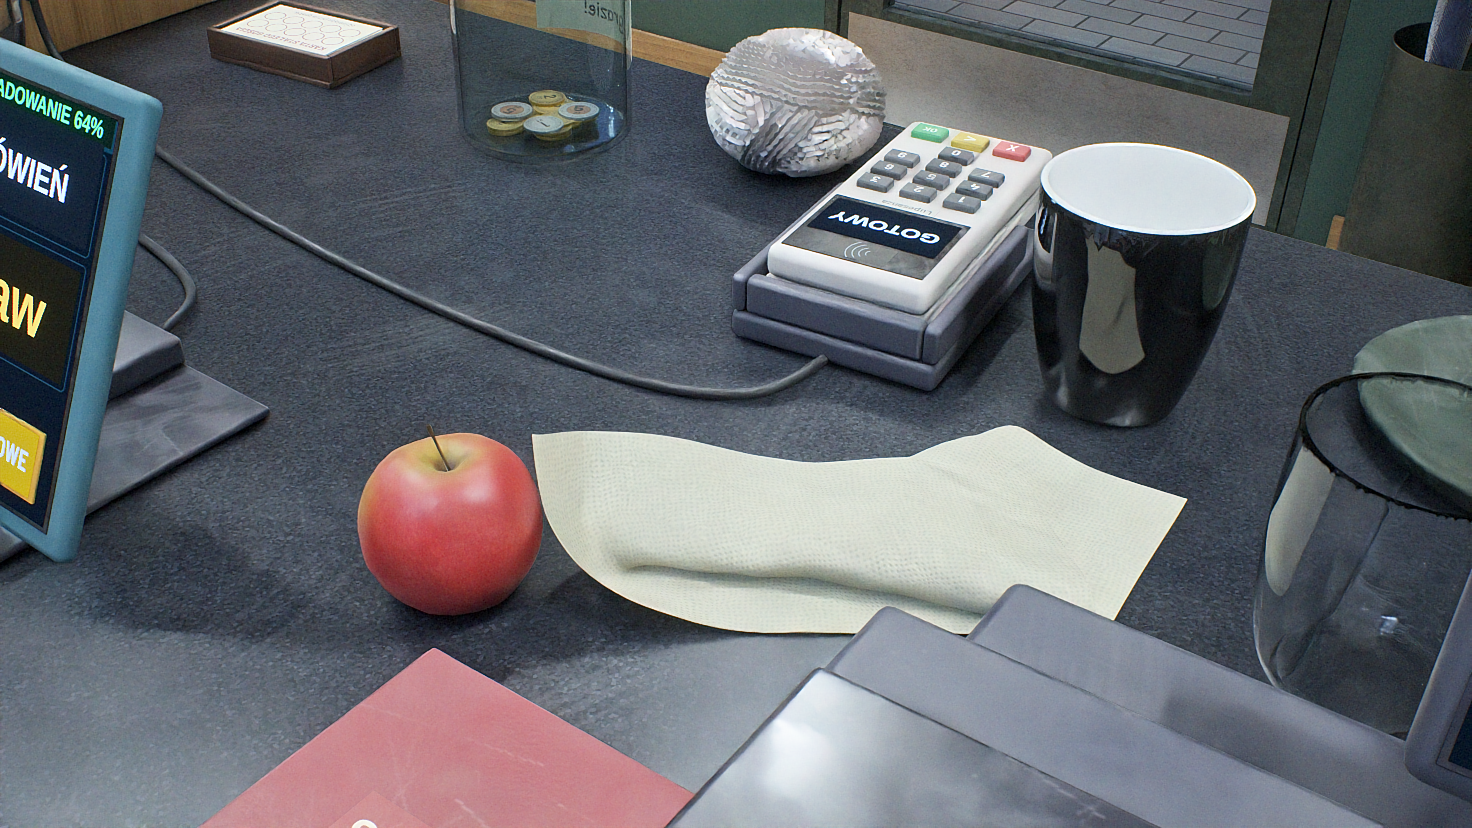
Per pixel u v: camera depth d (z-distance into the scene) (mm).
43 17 896
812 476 589
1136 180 657
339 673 519
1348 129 2629
